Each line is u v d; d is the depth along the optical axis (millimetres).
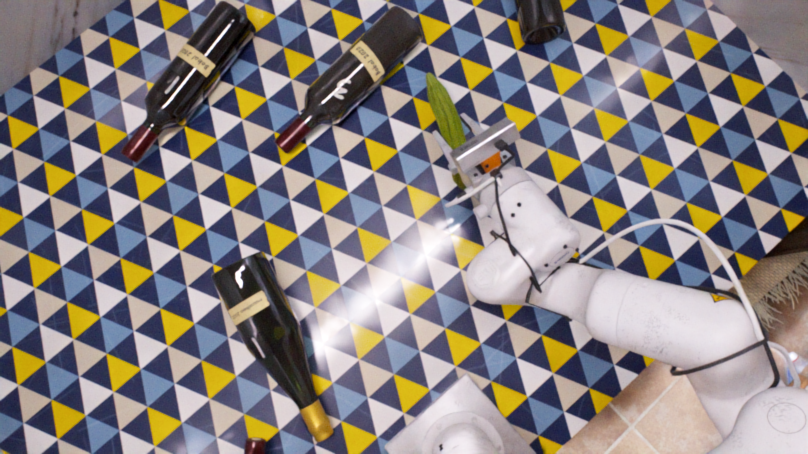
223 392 882
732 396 583
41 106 959
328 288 905
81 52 973
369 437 868
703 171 926
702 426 1547
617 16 971
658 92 949
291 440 869
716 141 934
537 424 868
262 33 974
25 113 957
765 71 952
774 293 1590
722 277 899
